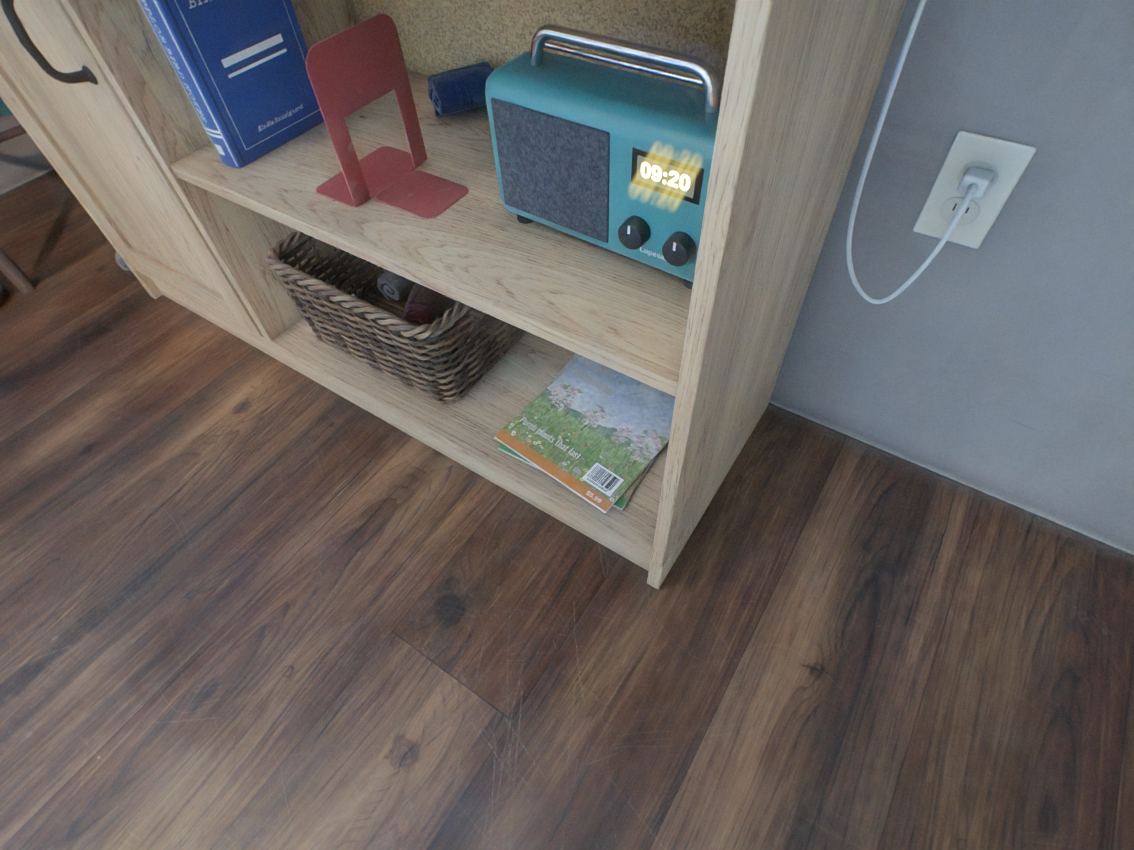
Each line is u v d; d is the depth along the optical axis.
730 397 0.649
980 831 0.641
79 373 1.125
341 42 0.598
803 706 0.723
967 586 0.804
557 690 0.746
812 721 0.712
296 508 0.924
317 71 0.590
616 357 0.536
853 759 0.687
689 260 0.535
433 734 0.722
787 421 0.985
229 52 0.699
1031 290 0.665
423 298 0.987
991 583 0.805
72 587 0.859
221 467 0.978
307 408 1.047
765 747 0.698
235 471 0.972
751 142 0.340
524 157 0.578
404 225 0.675
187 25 0.653
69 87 0.791
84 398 1.085
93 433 1.034
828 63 0.407
